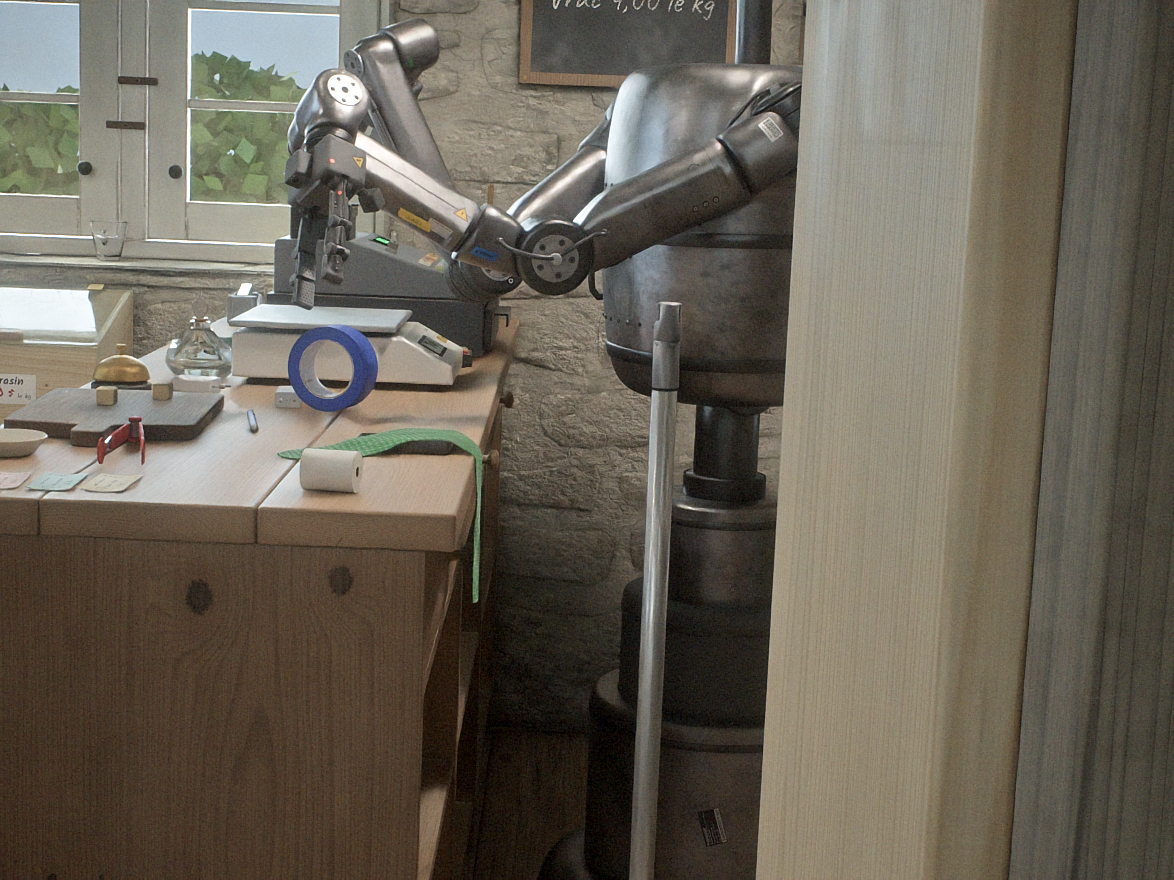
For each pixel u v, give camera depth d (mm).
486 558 3933
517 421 4040
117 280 3981
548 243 2422
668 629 2718
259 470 2070
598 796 2805
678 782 2696
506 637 4110
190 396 2482
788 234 2558
